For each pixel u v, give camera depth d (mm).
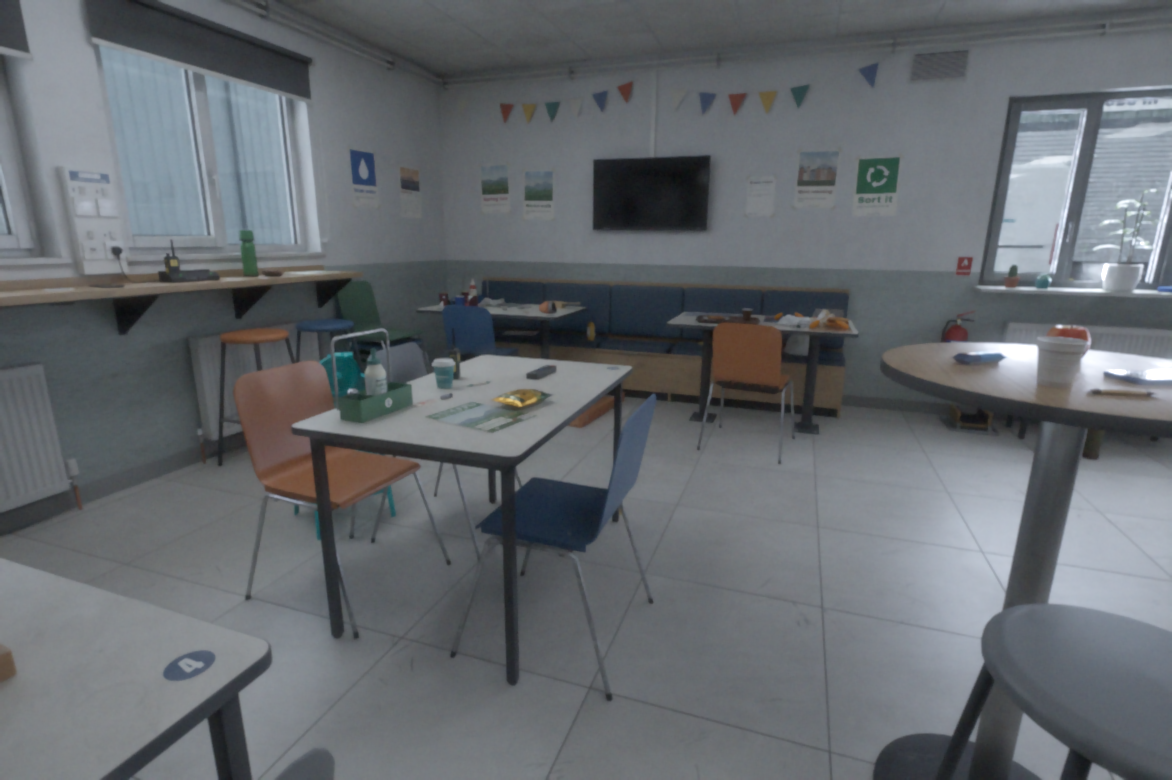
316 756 574
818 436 4011
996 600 2190
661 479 3267
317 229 4162
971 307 4332
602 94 4840
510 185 5298
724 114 4586
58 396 2767
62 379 2776
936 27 4008
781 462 3534
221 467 3377
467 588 2233
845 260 4538
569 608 2118
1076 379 1054
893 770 1460
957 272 4308
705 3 3643
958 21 3899
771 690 1741
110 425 2991
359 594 2190
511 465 1583
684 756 1516
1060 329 1233
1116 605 2167
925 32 4053
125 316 2967
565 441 3865
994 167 4097
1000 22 3905
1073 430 1106
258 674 785
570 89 4932
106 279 2900
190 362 3360
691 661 1858
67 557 2422
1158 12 3646
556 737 1570
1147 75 3728
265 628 1995
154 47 2999
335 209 4292
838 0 3596
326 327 3615
